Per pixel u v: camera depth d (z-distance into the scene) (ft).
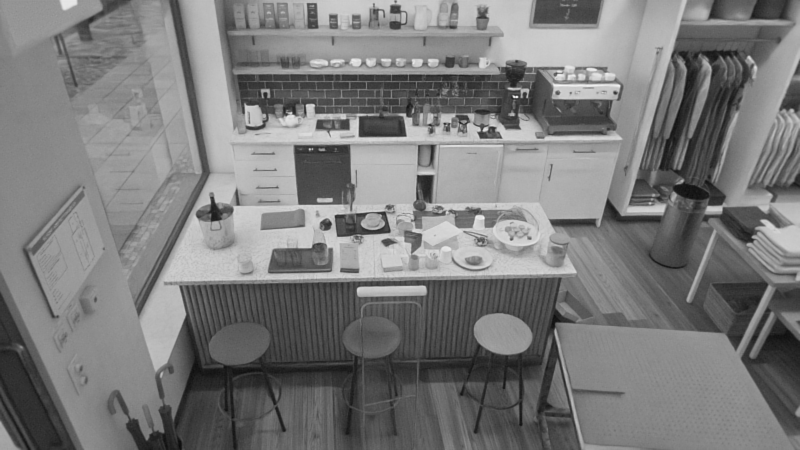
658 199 17.864
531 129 16.112
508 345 9.897
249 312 11.031
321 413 11.175
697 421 8.076
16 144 5.997
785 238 11.314
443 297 11.118
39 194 6.406
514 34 15.871
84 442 7.337
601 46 16.205
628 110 16.722
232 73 15.880
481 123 15.621
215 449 10.437
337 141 15.152
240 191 15.890
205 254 10.598
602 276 15.185
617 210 17.553
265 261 10.447
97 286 7.752
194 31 14.383
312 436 10.718
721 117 15.848
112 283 8.210
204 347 11.476
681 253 15.287
